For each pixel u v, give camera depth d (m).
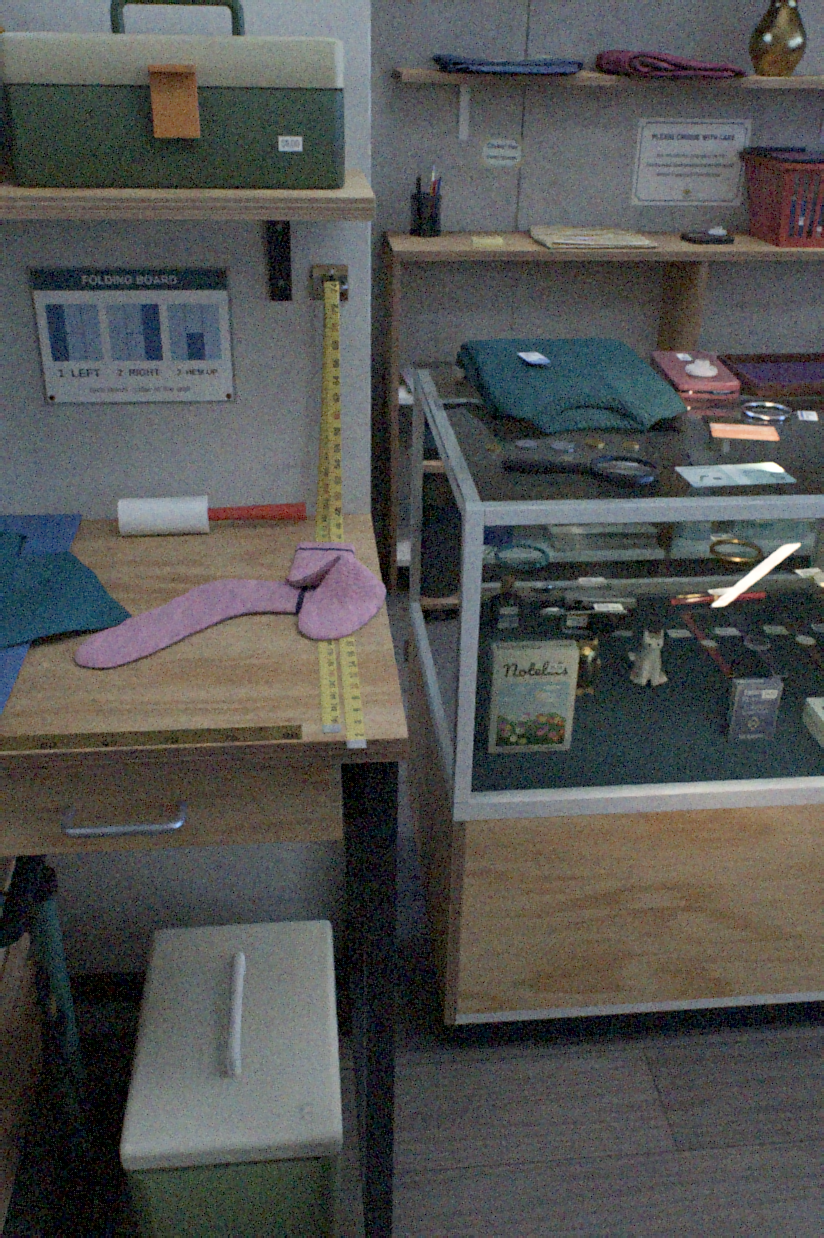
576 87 2.856
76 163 1.026
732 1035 1.786
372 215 1.034
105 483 1.359
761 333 3.199
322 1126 1.299
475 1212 1.512
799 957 1.674
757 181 3.007
